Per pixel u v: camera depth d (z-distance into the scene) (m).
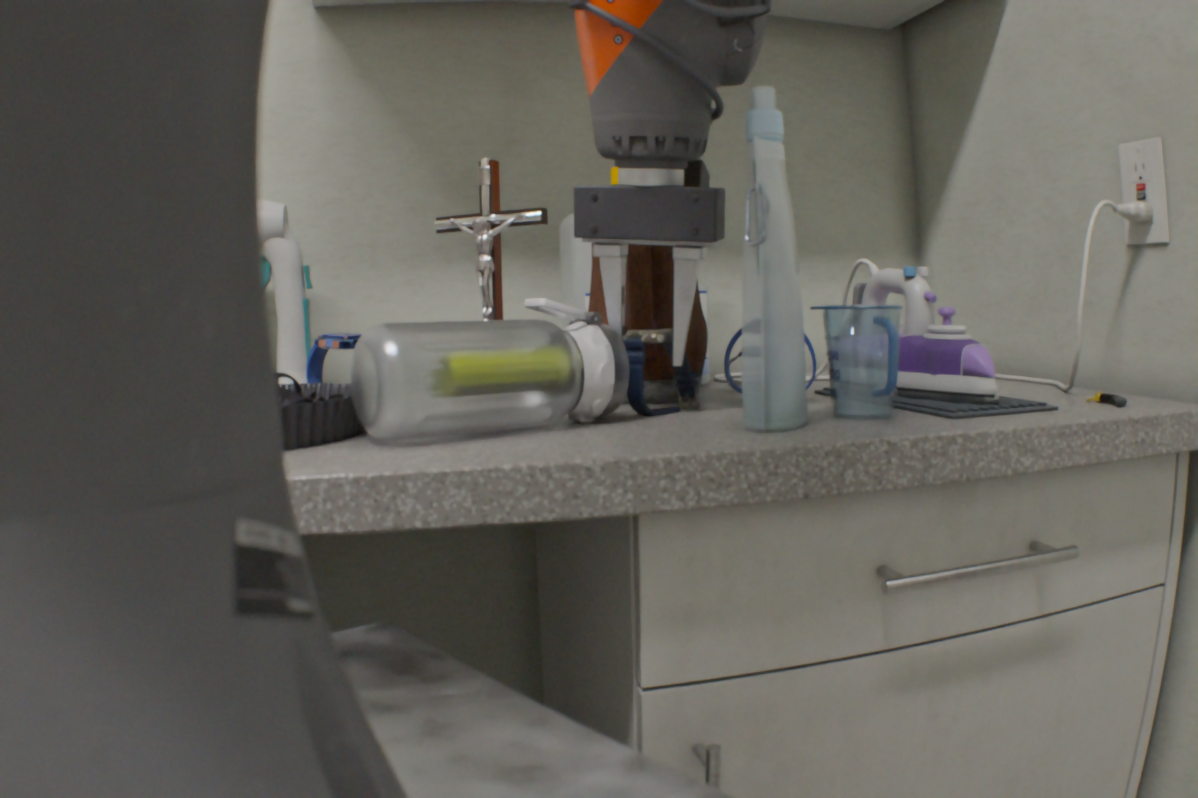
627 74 0.693
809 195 1.252
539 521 0.580
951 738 0.716
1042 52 0.939
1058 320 0.980
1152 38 0.747
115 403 0.199
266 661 0.238
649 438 0.667
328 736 0.267
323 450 0.653
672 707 0.655
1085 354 0.934
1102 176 0.870
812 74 1.236
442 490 0.565
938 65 1.175
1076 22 0.865
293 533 0.277
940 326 0.797
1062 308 0.970
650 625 0.645
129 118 0.184
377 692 0.464
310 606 0.275
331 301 1.134
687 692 0.657
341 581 1.170
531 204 1.174
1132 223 0.826
